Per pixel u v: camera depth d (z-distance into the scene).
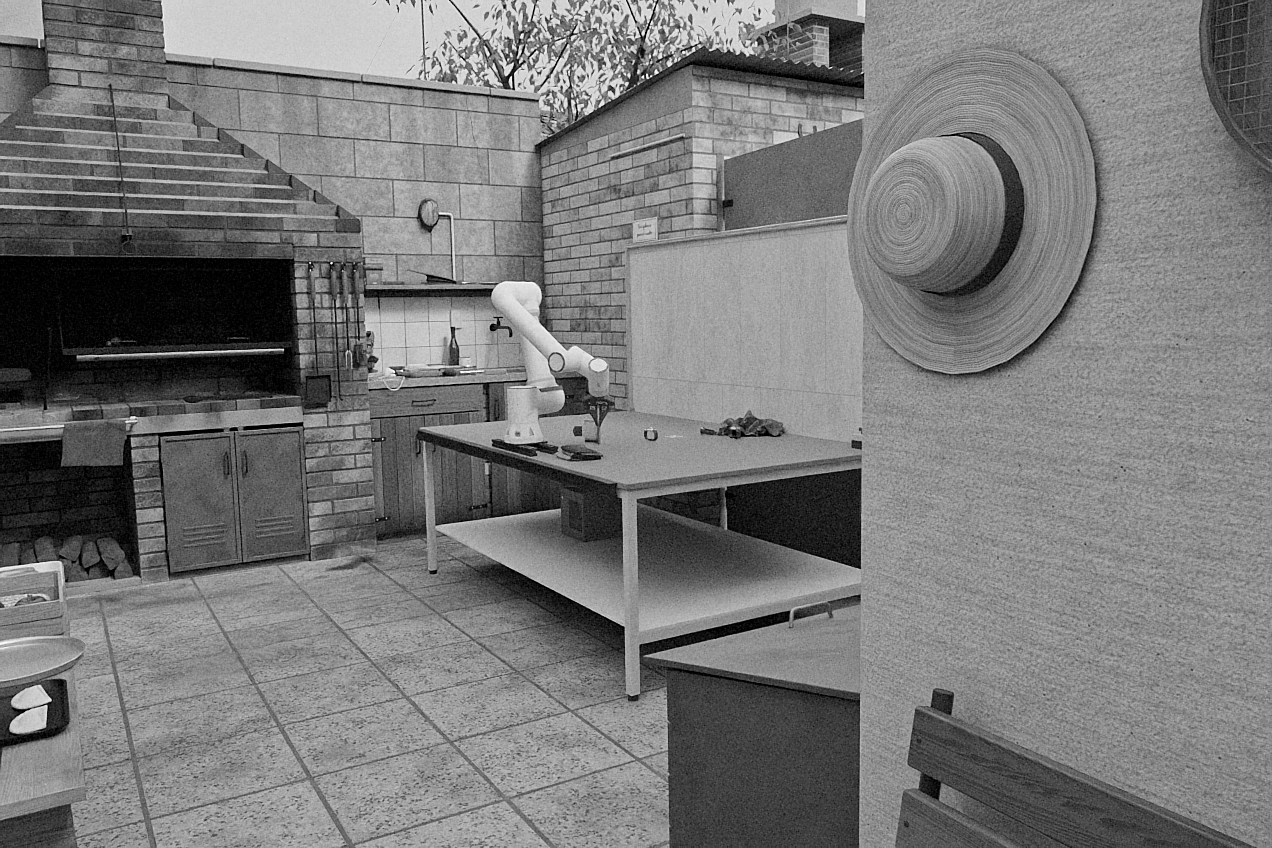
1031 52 1.000
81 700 3.196
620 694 3.158
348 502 5.028
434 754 2.752
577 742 2.813
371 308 5.753
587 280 5.839
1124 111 0.920
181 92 5.142
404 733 2.897
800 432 4.069
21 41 4.741
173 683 3.330
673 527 4.552
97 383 4.999
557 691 3.194
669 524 4.617
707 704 1.851
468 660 3.497
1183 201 0.879
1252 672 0.858
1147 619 0.937
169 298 5.135
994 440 1.074
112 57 4.591
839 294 3.813
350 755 2.758
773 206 4.509
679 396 4.821
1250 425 0.844
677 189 4.960
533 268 6.286
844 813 1.542
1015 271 1.029
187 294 5.180
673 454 3.602
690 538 4.325
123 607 4.228
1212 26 0.799
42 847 1.809
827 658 1.753
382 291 5.790
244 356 5.352
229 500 4.719
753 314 4.278
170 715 3.061
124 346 4.695
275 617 4.043
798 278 4.010
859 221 1.216
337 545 5.015
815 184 4.199
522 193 6.202
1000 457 1.069
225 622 3.986
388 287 5.636
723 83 4.887
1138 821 0.882
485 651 3.588
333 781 2.604
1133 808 0.887
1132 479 0.940
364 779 2.612
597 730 2.895
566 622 3.905
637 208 5.304
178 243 4.511
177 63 5.121
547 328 6.347
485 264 6.112
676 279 4.769
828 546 4.278
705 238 4.529
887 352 1.200
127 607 4.227
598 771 2.637
